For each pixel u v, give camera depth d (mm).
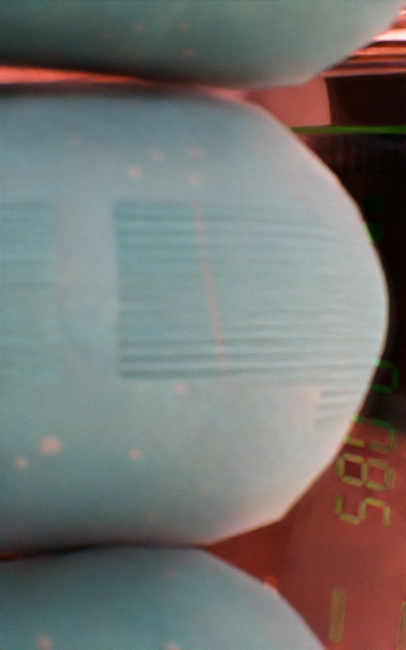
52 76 99
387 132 53
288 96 56
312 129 55
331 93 54
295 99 56
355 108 54
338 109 54
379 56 53
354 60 53
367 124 53
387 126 53
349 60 54
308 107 55
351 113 54
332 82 54
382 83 52
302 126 56
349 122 54
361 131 54
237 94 57
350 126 54
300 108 55
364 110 53
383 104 53
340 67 54
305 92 55
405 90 52
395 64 52
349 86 53
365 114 53
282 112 56
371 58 53
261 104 57
